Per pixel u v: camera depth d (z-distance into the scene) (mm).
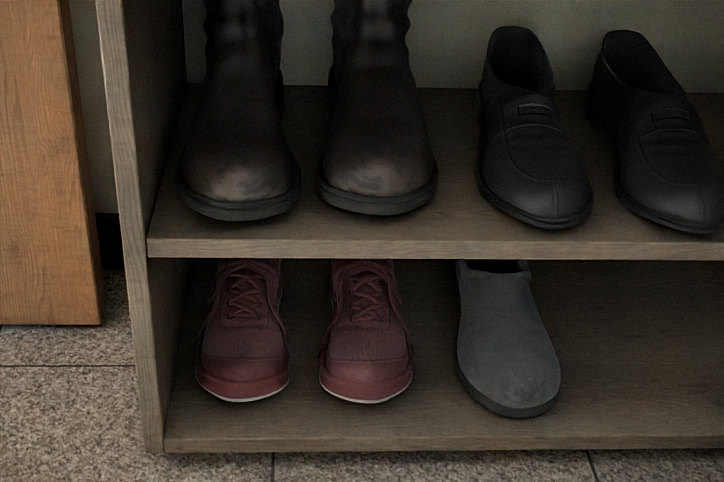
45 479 885
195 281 1100
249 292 966
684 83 1102
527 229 810
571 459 937
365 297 972
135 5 718
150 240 772
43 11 877
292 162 840
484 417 927
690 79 1100
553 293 1111
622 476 920
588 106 1001
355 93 859
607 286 1128
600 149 947
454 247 792
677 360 1015
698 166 834
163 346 881
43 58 901
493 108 895
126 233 762
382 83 865
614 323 1067
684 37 1072
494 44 1001
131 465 905
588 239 801
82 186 978
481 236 797
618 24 1059
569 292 1114
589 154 937
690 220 798
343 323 965
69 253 1018
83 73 1055
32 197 980
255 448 895
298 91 1036
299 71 1068
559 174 815
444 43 1060
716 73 1098
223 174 773
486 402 930
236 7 857
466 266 1045
